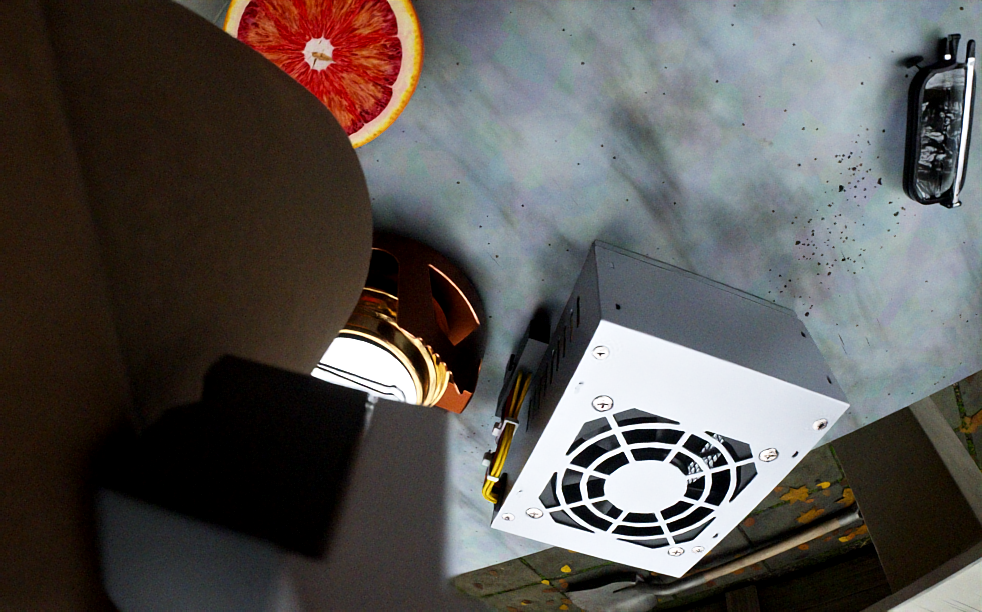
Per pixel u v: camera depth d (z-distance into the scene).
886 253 0.180
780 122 0.167
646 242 0.209
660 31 0.162
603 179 0.199
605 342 0.169
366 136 0.176
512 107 0.192
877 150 0.160
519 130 0.197
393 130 0.209
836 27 0.142
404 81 0.164
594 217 0.209
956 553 0.318
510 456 0.254
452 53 0.186
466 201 0.220
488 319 0.251
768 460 0.179
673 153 0.186
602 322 0.165
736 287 0.209
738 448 0.181
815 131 0.164
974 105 0.138
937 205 0.162
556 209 0.212
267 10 0.160
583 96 0.183
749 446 0.179
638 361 0.170
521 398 0.233
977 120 0.141
